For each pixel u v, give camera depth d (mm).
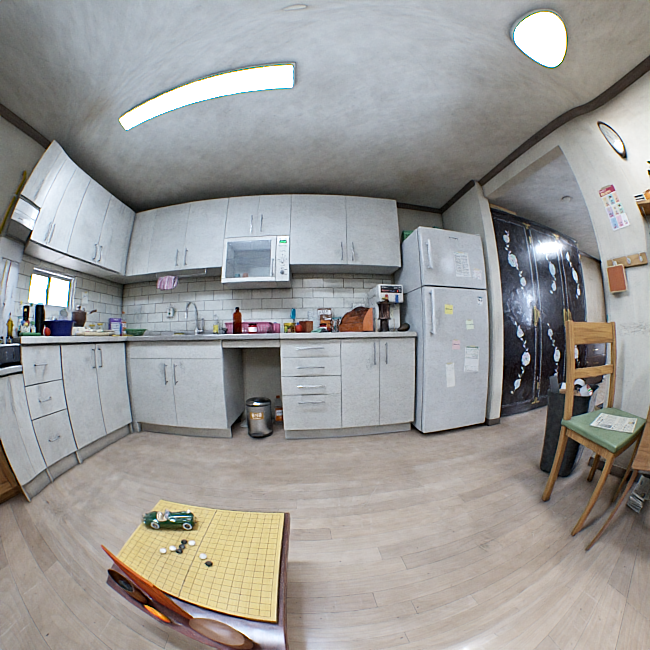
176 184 1766
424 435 1852
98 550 239
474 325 1854
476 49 364
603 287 3075
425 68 739
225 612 227
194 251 1936
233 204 1976
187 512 540
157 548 368
